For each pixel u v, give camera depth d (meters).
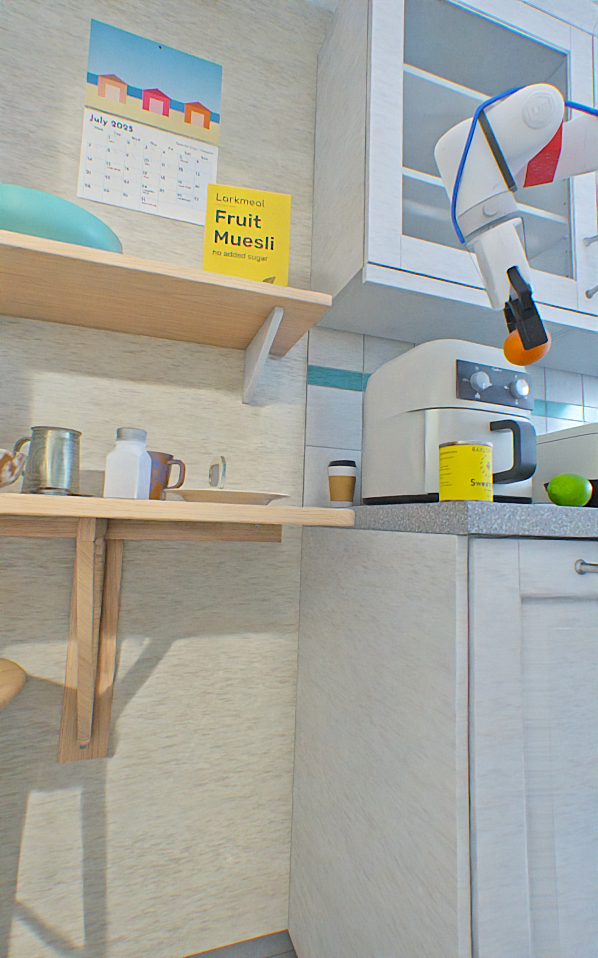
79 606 0.712
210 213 0.940
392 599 0.717
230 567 1.066
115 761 0.951
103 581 0.961
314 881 0.908
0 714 0.898
